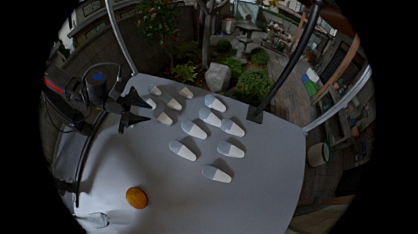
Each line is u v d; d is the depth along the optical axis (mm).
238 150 255
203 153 266
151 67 1520
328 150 635
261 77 1084
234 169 242
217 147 270
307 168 823
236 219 160
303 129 298
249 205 182
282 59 2489
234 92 1451
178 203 187
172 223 148
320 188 557
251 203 185
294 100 1481
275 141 282
